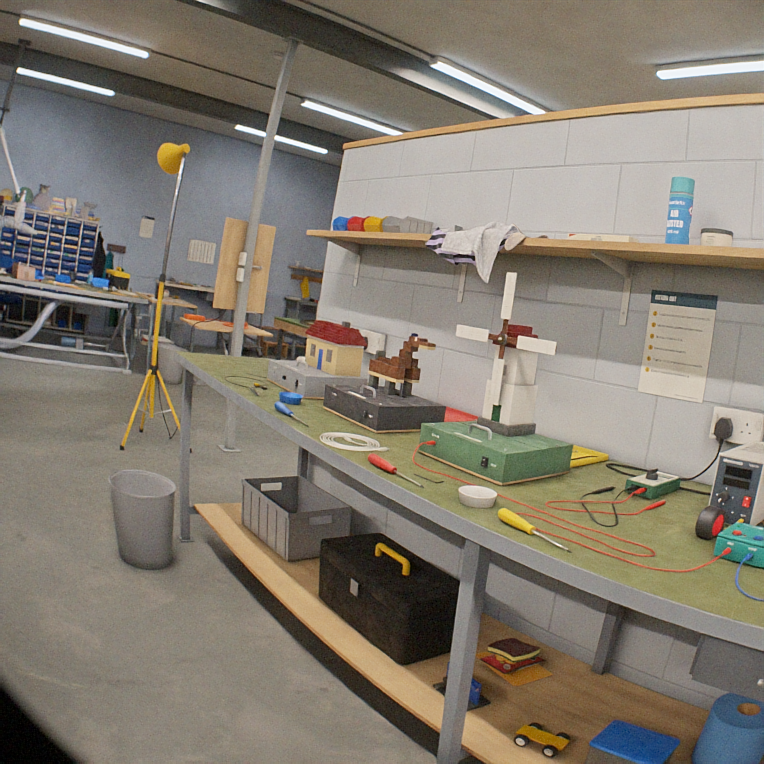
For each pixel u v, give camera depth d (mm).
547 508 1240
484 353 2173
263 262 4104
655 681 1503
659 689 1487
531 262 2093
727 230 1485
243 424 4639
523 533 1069
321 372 2127
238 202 8750
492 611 1964
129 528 1879
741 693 727
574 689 1464
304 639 1781
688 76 4441
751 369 1533
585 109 2021
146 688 1167
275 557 2052
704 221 1692
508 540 1032
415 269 2491
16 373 3934
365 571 1670
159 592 1766
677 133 1787
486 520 1116
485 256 1877
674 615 798
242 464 3629
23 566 1469
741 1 3154
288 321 6346
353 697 1490
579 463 1648
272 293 9281
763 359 1515
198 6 3490
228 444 3849
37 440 2761
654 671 1515
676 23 3617
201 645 1526
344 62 5108
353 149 2956
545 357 1994
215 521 2225
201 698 1235
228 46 4817
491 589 1984
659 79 4613
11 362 4200
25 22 3783
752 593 830
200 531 2445
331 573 1771
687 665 1453
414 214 2548
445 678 1391
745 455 1226
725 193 1659
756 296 1556
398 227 2283
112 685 1100
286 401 1852
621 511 1265
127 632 1416
